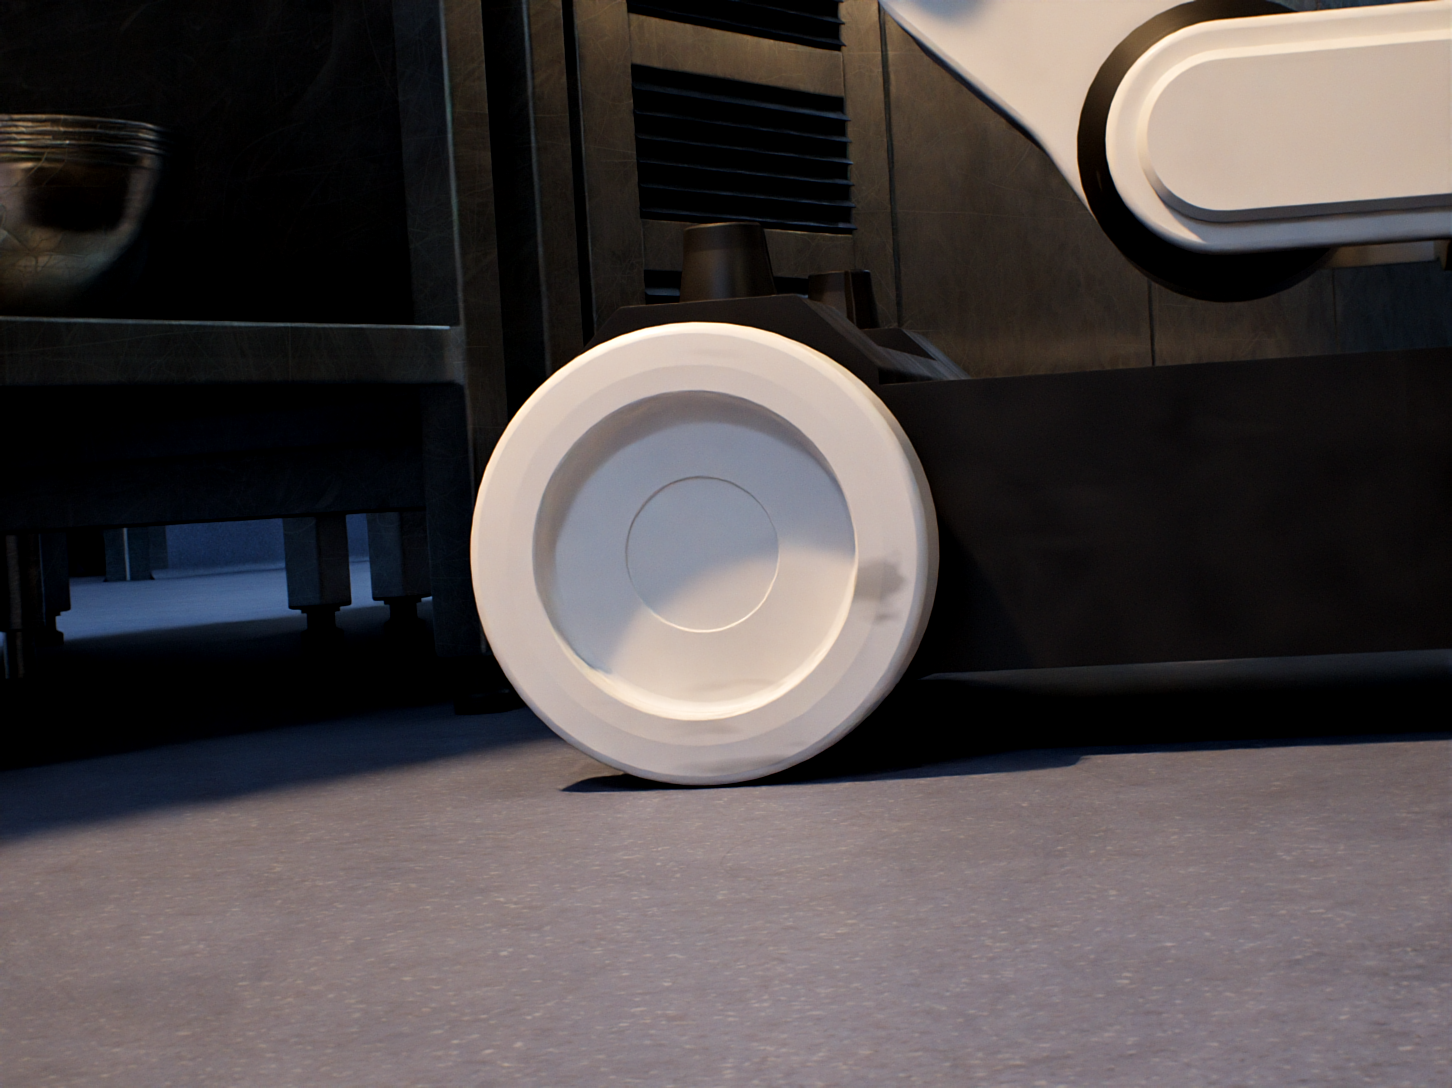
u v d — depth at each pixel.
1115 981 0.709
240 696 2.021
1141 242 1.387
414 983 0.770
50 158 1.511
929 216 2.197
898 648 1.197
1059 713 1.476
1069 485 1.243
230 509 1.989
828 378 1.198
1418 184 1.331
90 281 1.564
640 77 1.881
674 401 1.226
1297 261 1.379
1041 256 2.359
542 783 1.282
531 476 1.222
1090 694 1.584
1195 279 1.388
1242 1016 0.655
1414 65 1.329
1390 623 1.219
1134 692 1.580
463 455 1.702
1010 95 1.414
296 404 1.951
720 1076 0.624
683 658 1.231
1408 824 0.966
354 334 1.627
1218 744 1.270
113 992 0.785
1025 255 2.334
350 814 1.202
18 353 1.410
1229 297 1.449
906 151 2.170
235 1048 0.692
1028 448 1.245
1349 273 2.968
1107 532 1.240
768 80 2.004
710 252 1.300
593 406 1.216
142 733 1.729
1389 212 1.342
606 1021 0.697
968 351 2.243
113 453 1.977
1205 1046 0.625
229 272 1.976
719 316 1.269
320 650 2.605
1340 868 0.875
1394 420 1.215
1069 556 1.244
